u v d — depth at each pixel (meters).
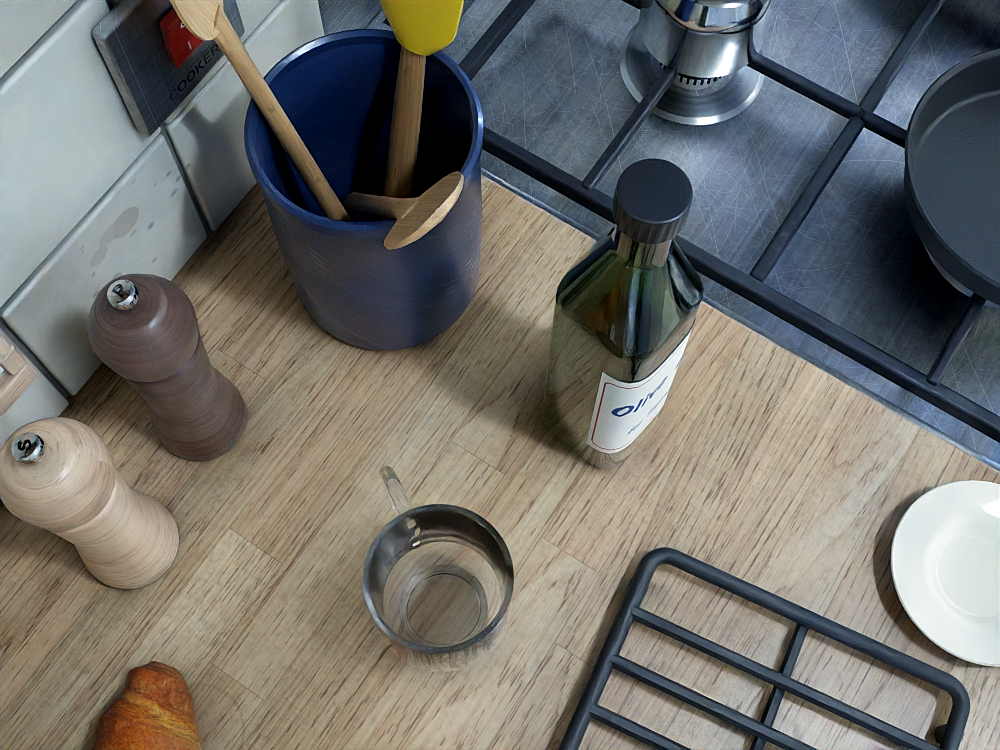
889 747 0.680
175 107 0.662
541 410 0.756
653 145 0.880
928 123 0.828
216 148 0.743
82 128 0.616
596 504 0.733
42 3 0.543
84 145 0.625
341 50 0.670
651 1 0.747
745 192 0.866
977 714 0.687
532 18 0.923
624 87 0.899
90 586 0.711
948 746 0.662
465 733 0.681
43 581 0.712
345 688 0.690
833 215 0.859
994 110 0.840
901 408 0.792
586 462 0.743
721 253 0.847
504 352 0.771
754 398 0.760
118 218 0.689
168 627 0.702
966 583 0.711
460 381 0.763
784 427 0.753
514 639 0.701
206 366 0.667
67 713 0.683
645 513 0.731
